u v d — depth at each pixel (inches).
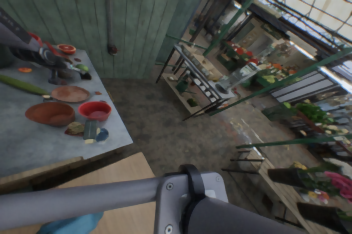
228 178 61.58
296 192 49.03
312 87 188.27
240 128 99.16
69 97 18.99
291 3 149.60
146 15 40.29
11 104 15.21
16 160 12.62
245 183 65.07
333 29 132.50
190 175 3.11
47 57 11.30
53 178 32.77
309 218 40.14
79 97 19.77
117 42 45.59
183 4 64.05
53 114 16.38
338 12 114.29
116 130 19.59
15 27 8.54
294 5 148.59
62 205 2.18
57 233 7.90
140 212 13.81
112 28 39.68
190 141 64.50
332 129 131.66
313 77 183.81
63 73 19.55
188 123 72.41
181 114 74.36
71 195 2.34
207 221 2.00
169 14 42.97
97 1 32.07
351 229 35.95
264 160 52.22
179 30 79.14
